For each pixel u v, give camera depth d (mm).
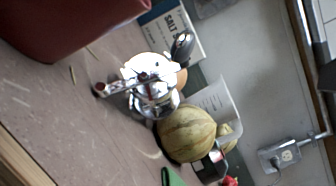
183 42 252
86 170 214
